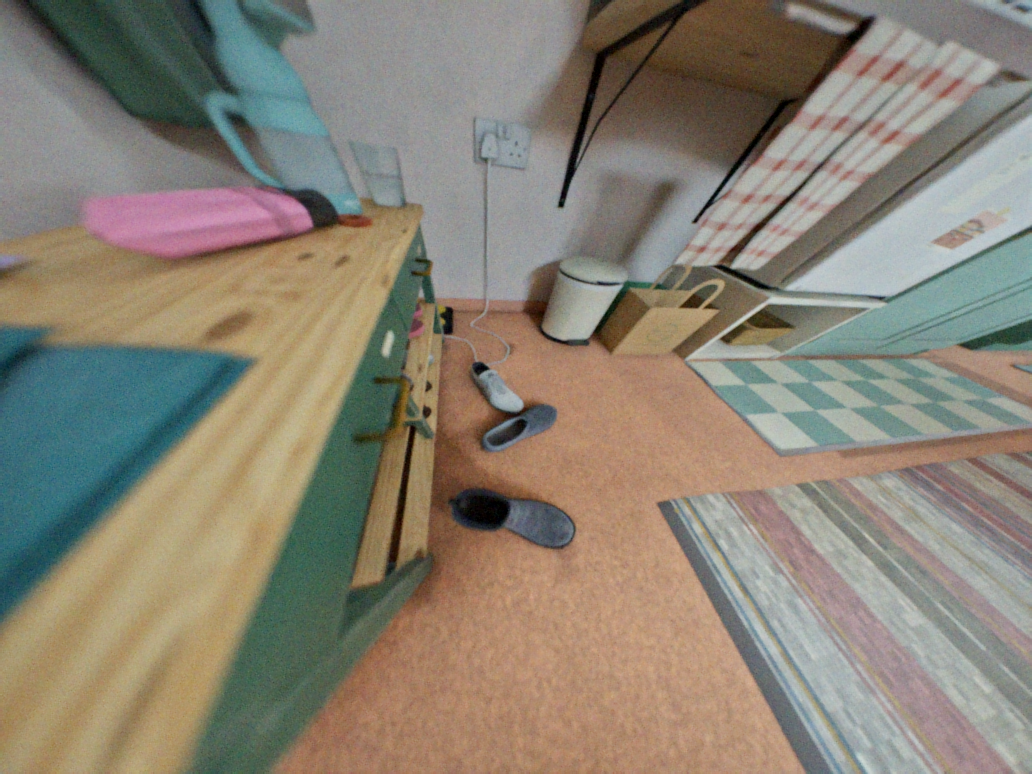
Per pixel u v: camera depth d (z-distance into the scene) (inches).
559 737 12.41
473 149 23.94
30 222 9.06
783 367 41.24
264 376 5.18
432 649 14.05
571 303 31.58
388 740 11.79
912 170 18.65
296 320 6.73
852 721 13.82
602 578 17.39
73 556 2.89
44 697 2.22
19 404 3.78
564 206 29.61
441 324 32.74
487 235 30.94
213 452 3.94
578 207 29.89
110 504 3.23
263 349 5.77
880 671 15.46
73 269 7.27
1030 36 12.39
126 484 3.40
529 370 33.07
